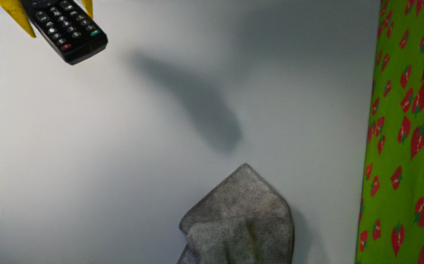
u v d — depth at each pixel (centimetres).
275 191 44.7
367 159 46.5
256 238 40.7
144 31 57.6
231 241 37.1
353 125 49.6
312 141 48.6
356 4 59.4
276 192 44.6
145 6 60.0
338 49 55.4
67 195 45.8
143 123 50.2
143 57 55.3
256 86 52.6
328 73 53.4
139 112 51.0
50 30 39.6
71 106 51.7
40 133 49.8
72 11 41.5
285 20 58.2
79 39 38.8
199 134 49.3
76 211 44.9
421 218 29.2
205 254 35.7
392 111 41.7
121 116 50.8
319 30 57.1
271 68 54.0
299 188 45.7
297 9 59.2
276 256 41.3
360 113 50.4
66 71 54.4
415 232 29.6
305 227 43.5
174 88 52.7
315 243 42.7
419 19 40.3
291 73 53.6
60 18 40.7
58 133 49.8
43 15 41.2
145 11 59.5
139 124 50.2
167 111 51.0
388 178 38.0
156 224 44.0
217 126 49.8
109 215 44.6
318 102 51.3
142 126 50.0
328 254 42.1
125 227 43.9
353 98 51.5
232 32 57.2
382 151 41.8
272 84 52.8
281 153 47.9
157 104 51.6
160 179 46.6
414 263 28.5
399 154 36.7
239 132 49.4
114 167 47.4
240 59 54.9
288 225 41.5
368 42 55.9
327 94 51.8
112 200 45.4
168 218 44.3
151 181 46.5
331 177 46.3
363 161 47.2
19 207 45.2
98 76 53.9
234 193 45.2
